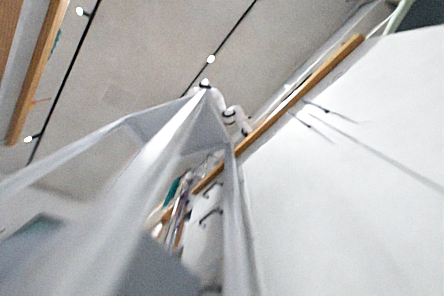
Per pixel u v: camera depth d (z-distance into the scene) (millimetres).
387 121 333
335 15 2087
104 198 139
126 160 3071
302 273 282
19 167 3157
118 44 2243
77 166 3138
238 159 766
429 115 282
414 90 329
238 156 787
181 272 237
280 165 505
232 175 528
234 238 338
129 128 725
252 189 539
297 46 2240
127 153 3004
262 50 2264
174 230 1224
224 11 2077
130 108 2628
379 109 363
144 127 765
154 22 2132
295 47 2246
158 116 741
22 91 749
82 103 2604
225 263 301
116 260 107
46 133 2838
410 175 252
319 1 2027
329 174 359
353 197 294
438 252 190
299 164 446
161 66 2361
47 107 2636
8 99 725
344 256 253
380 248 228
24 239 214
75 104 2612
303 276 278
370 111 378
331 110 482
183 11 2079
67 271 84
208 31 2171
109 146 2942
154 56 2305
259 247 380
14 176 338
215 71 2385
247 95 2533
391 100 355
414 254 202
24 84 736
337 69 594
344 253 255
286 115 673
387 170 280
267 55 2290
